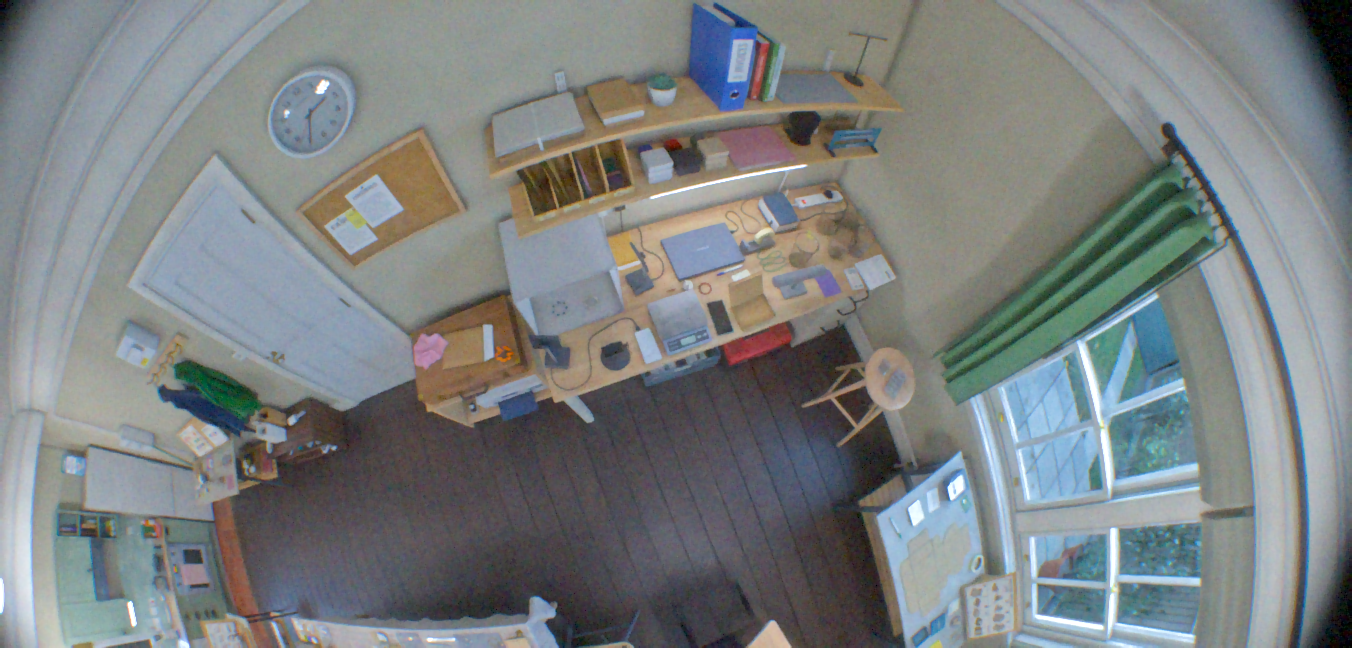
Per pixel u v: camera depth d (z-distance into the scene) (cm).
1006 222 93.7
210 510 158.3
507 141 88.7
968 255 122.2
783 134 137.0
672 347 157.5
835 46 101.3
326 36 39.8
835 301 168.8
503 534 200.1
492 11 62.3
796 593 186.9
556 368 156.8
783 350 238.4
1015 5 34.1
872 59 108.1
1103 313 51.4
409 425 220.6
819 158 132.9
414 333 168.3
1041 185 68.6
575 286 168.5
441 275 155.4
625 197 123.9
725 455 217.7
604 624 182.0
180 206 35.9
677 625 182.1
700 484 212.2
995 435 130.6
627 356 157.2
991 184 93.9
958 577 117.0
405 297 155.9
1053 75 39.2
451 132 94.7
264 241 79.1
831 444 218.3
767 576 192.0
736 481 212.6
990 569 120.3
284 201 73.8
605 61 93.1
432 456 214.4
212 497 113.6
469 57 73.2
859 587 184.6
